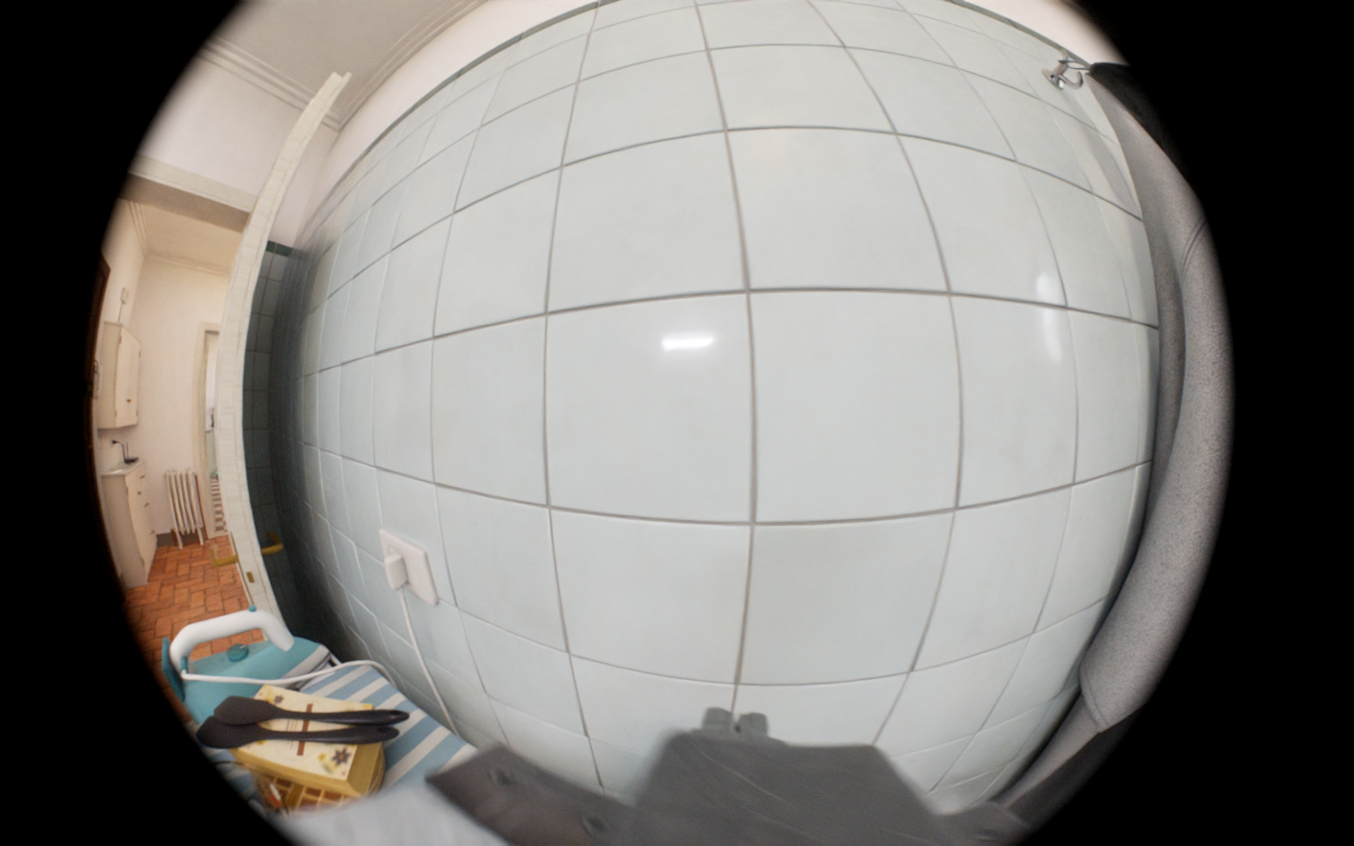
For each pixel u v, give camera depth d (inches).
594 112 8.73
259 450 21.86
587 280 8.42
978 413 5.51
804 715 6.23
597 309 8.31
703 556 7.37
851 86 6.23
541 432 8.69
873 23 5.53
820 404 6.76
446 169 11.00
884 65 5.73
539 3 11.65
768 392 7.09
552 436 8.57
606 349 8.19
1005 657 4.21
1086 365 4.01
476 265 9.73
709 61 7.66
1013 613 4.45
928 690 5.08
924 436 5.99
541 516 8.66
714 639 7.19
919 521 5.90
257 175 14.52
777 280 7.07
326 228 17.16
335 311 14.04
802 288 6.96
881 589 6.05
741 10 7.19
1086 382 4.01
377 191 13.56
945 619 5.32
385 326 11.49
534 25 11.20
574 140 8.86
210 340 74.55
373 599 12.52
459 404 9.68
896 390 6.24
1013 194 4.73
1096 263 3.48
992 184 4.99
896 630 5.78
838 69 6.30
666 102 7.98
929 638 5.40
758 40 7.05
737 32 7.27
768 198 7.12
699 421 7.51
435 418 10.06
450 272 10.15
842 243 6.61
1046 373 4.69
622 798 7.77
